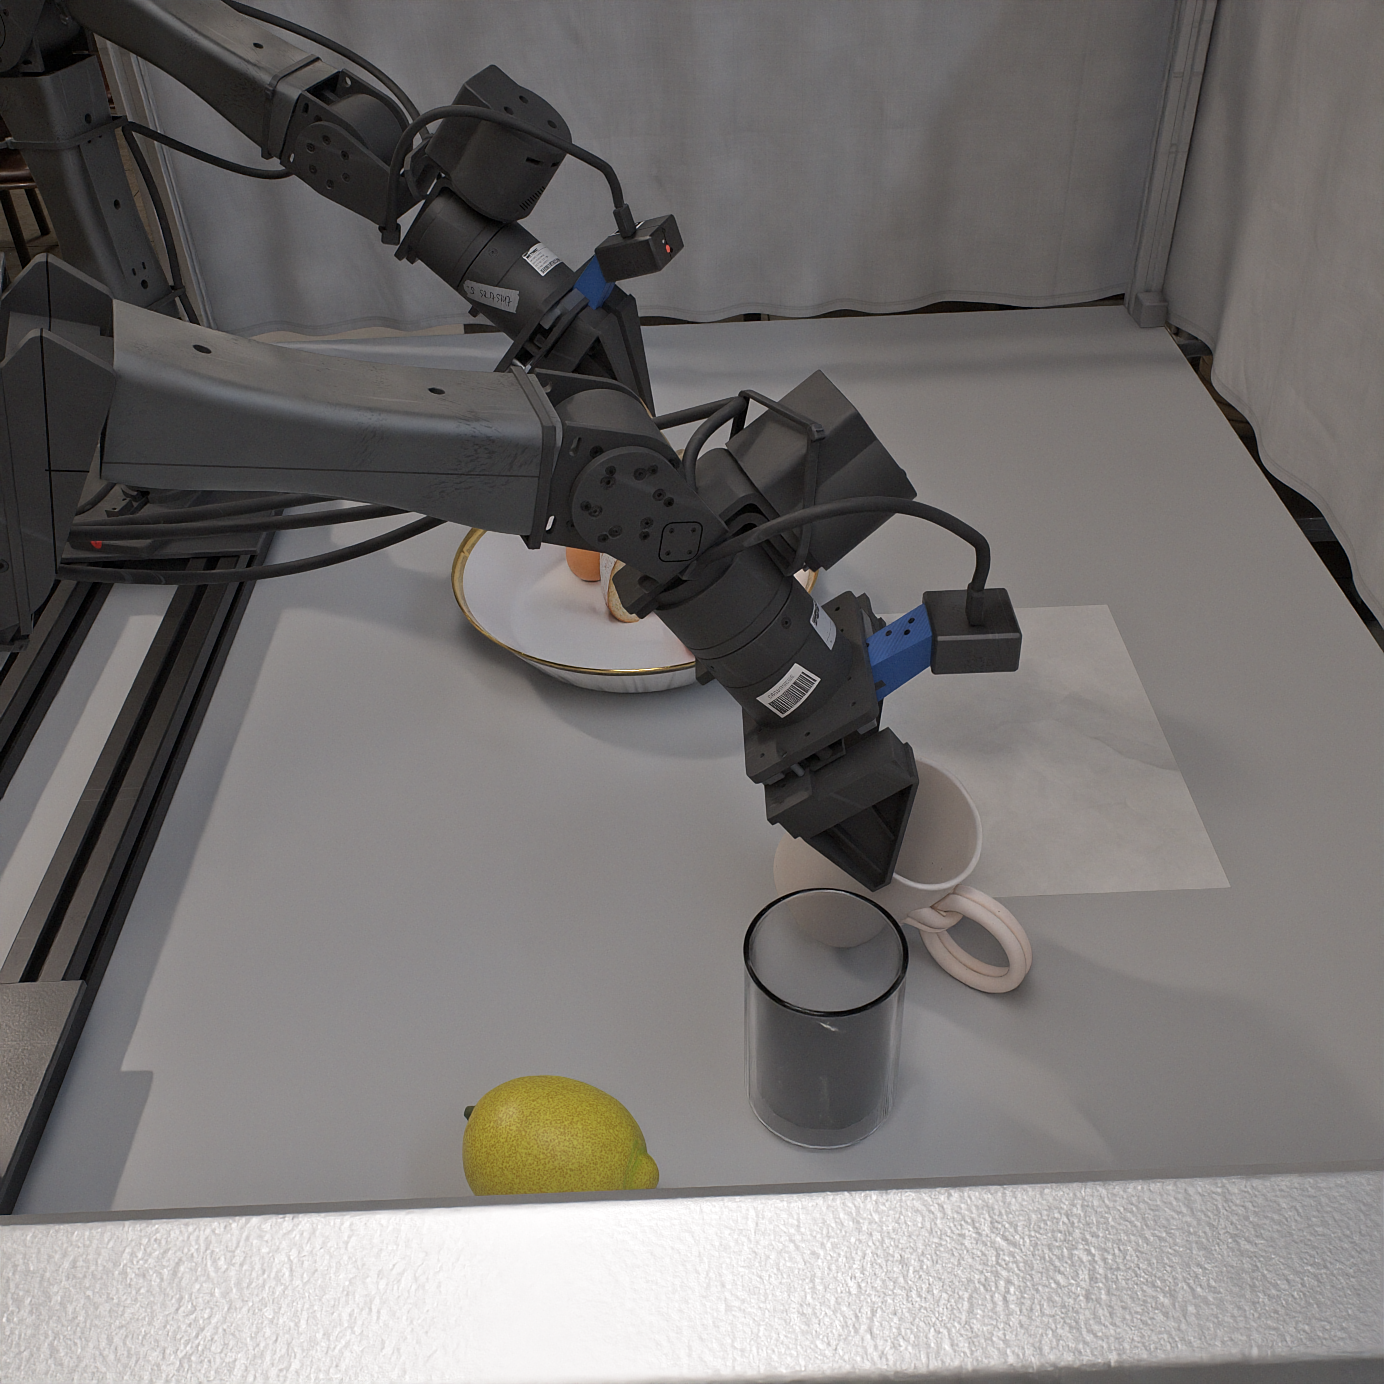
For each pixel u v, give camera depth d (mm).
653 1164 665
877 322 1481
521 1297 62
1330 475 1142
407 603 1108
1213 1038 760
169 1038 785
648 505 578
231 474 515
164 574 635
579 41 1328
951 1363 59
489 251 897
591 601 1087
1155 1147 710
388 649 1062
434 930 840
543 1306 62
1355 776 916
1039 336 1441
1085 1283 62
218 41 871
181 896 869
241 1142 731
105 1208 704
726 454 638
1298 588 1081
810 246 1449
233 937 842
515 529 571
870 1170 705
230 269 1458
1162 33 1341
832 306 1505
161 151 1346
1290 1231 63
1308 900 834
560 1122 652
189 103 1351
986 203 1443
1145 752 941
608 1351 60
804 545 619
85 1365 60
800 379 1385
